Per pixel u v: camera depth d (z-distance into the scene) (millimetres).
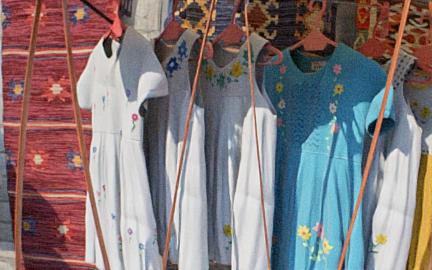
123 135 789
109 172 844
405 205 798
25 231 1587
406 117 768
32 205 1553
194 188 793
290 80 843
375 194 846
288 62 841
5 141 1478
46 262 1626
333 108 780
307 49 819
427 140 817
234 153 824
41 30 1355
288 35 1392
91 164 970
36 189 1534
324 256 859
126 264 854
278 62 729
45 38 1365
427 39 794
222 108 823
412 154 786
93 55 868
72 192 1548
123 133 788
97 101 868
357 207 623
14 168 1510
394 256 826
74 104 555
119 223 872
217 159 851
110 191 852
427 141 818
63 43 1385
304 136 845
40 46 1373
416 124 792
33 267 1636
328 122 799
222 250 902
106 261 632
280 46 1410
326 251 839
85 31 1366
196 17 1354
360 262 808
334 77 768
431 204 830
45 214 1564
